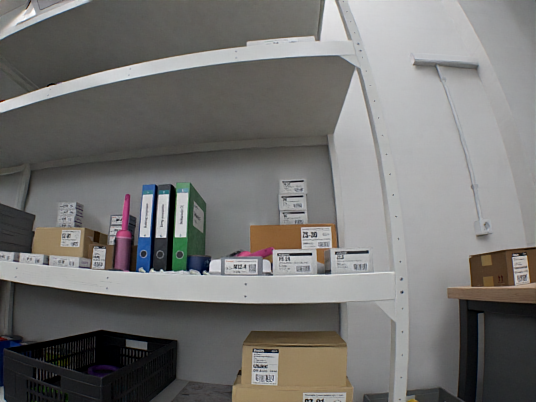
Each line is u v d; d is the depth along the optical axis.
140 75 0.824
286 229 0.963
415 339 0.947
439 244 1.015
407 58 1.256
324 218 1.168
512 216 0.943
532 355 0.472
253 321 1.128
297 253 0.628
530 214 0.873
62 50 1.361
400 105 1.205
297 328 1.079
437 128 1.133
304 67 0.810
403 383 0.465
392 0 1.370
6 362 0.705
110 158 1.458
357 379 0.965
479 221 0.952
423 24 1.283
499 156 1.019
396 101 1.215
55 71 1.525
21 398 0.663
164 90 0.958
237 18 1.192
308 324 1.073
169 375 1.040
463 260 0.969
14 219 1.138
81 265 0.766
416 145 1.142
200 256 0.868
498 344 0.614
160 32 1.285
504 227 0.944
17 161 1.565
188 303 1.208
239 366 1.090
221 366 1.106
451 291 0.821
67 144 1.364
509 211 0.952
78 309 1.319
